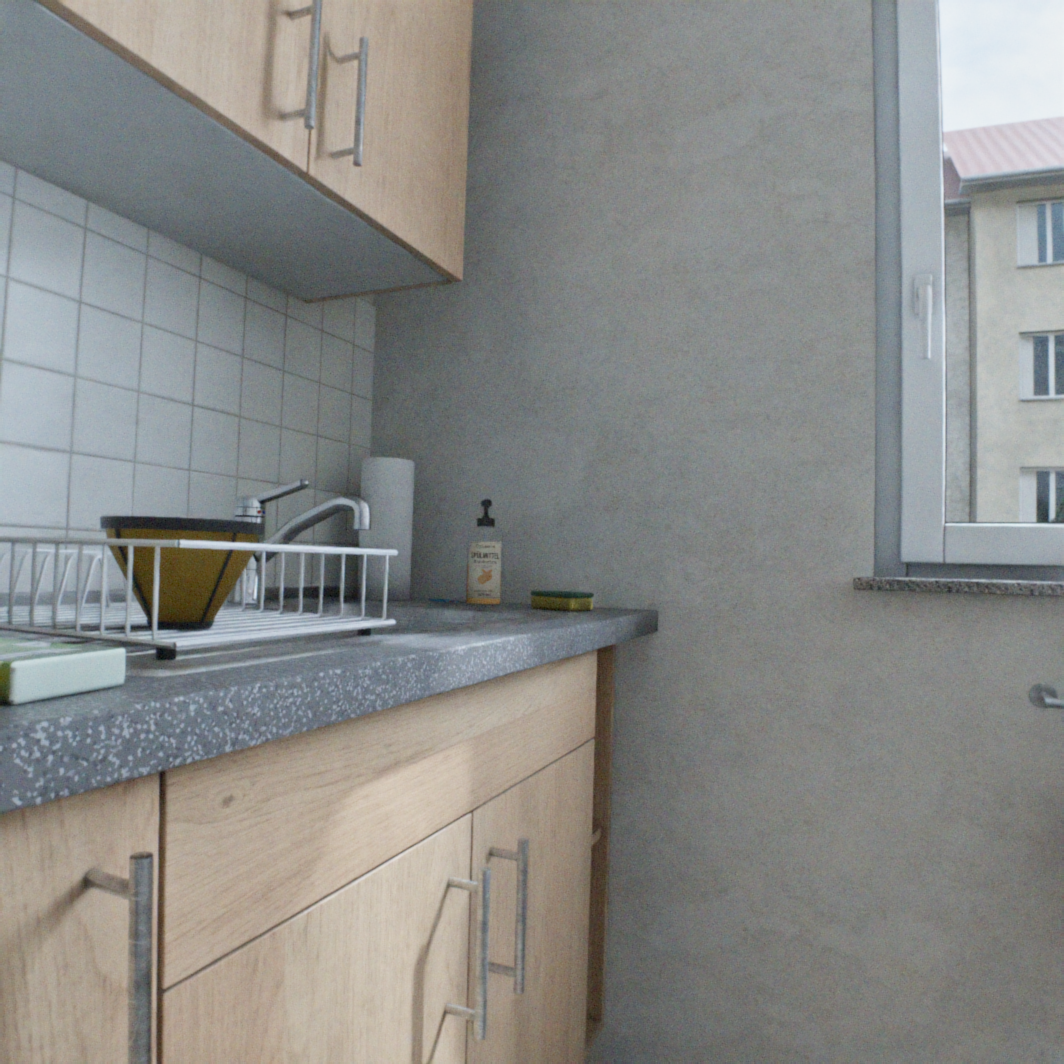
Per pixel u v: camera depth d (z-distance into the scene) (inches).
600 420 56.11
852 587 49.07
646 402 54.83
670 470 53.97
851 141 50.05
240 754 19.94
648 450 54.63
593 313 56.64
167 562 23.87
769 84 52.27
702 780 52.23
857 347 49.50
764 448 51.54
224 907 19.41
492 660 30.01
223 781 19.40
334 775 23.55
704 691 52.44
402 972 27.14
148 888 15.24
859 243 49.66
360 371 62.37
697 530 53.07
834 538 49.61
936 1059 45.85
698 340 53.55
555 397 57.54
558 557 56.94
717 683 52.12
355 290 53.26
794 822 49.81
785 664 50.47
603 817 53.90
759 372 51.86
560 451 57.21
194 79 30.29
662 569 53.91
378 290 53.16
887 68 53.69
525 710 36.84
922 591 45.92
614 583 55.21
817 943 48.90
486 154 60.67
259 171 36.64
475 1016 29.37
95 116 31.82
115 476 41.88
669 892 52.76
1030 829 44.57
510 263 59.44
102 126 32.61
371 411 63.86
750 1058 50.15
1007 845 45.00
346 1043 24.11
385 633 32.55
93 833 15.99
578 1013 44.57
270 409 52.98
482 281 60.33
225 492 49.33
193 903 18.48
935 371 51.10
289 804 21.68
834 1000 48.33
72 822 15.55
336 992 23.65
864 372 49.28
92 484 40.58
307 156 36.95
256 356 51.63
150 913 15.28
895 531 52.50
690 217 54.10
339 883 23.80
